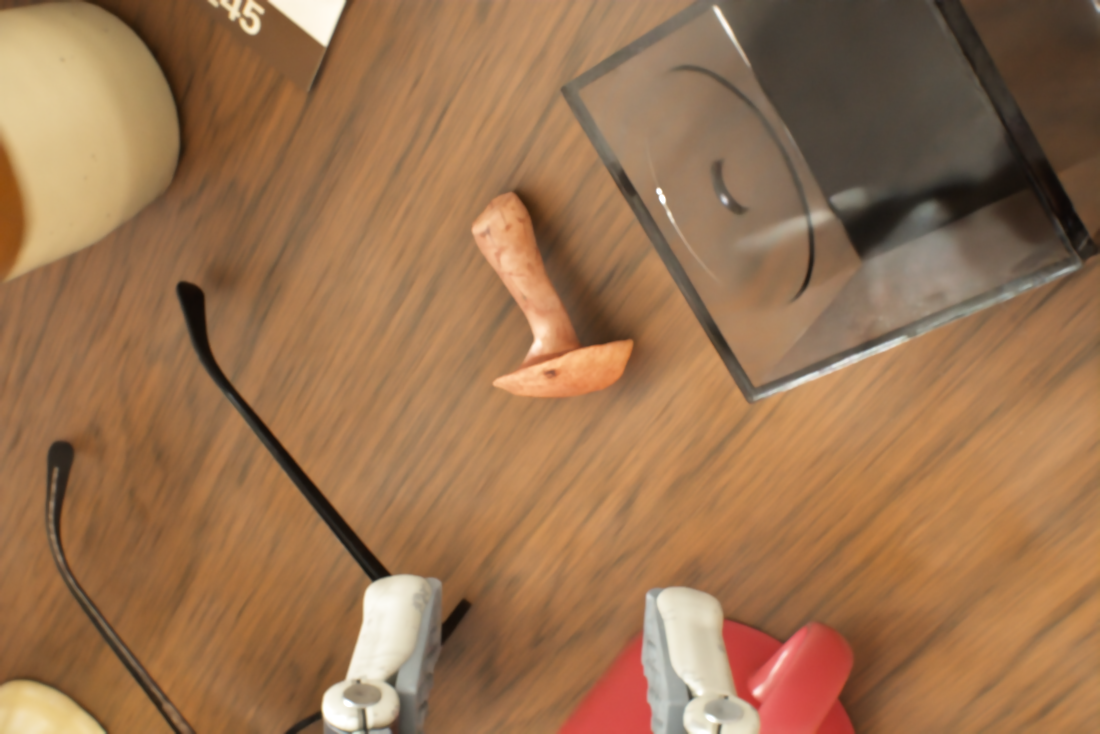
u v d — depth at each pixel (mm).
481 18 408
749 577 442
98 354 541
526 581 486
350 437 497
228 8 446
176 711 553
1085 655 399
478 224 418
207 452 535
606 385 421
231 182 476
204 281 500
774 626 445
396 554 510
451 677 522
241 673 578
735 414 421
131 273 516
